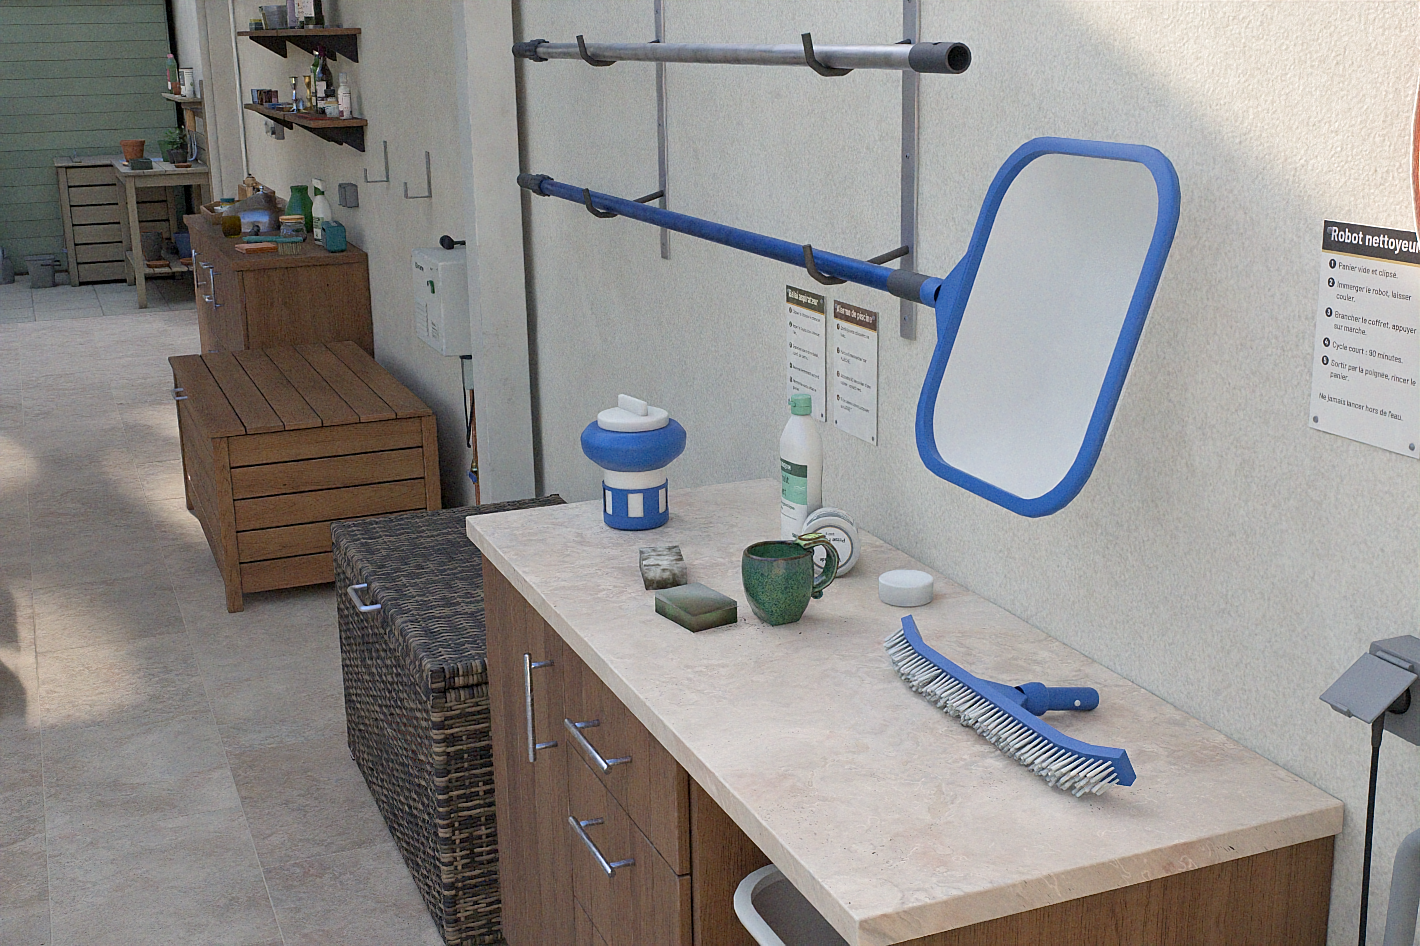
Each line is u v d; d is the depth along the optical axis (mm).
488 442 4281
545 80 3965
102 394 8033
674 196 3268
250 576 4953
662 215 2963
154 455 6840
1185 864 1637
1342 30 1589
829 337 2699
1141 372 1942
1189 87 1805
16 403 7872
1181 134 1826
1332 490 1674
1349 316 1619
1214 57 1762
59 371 8611
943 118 2290
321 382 5439
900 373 2490
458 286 4513
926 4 2296
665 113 3253
